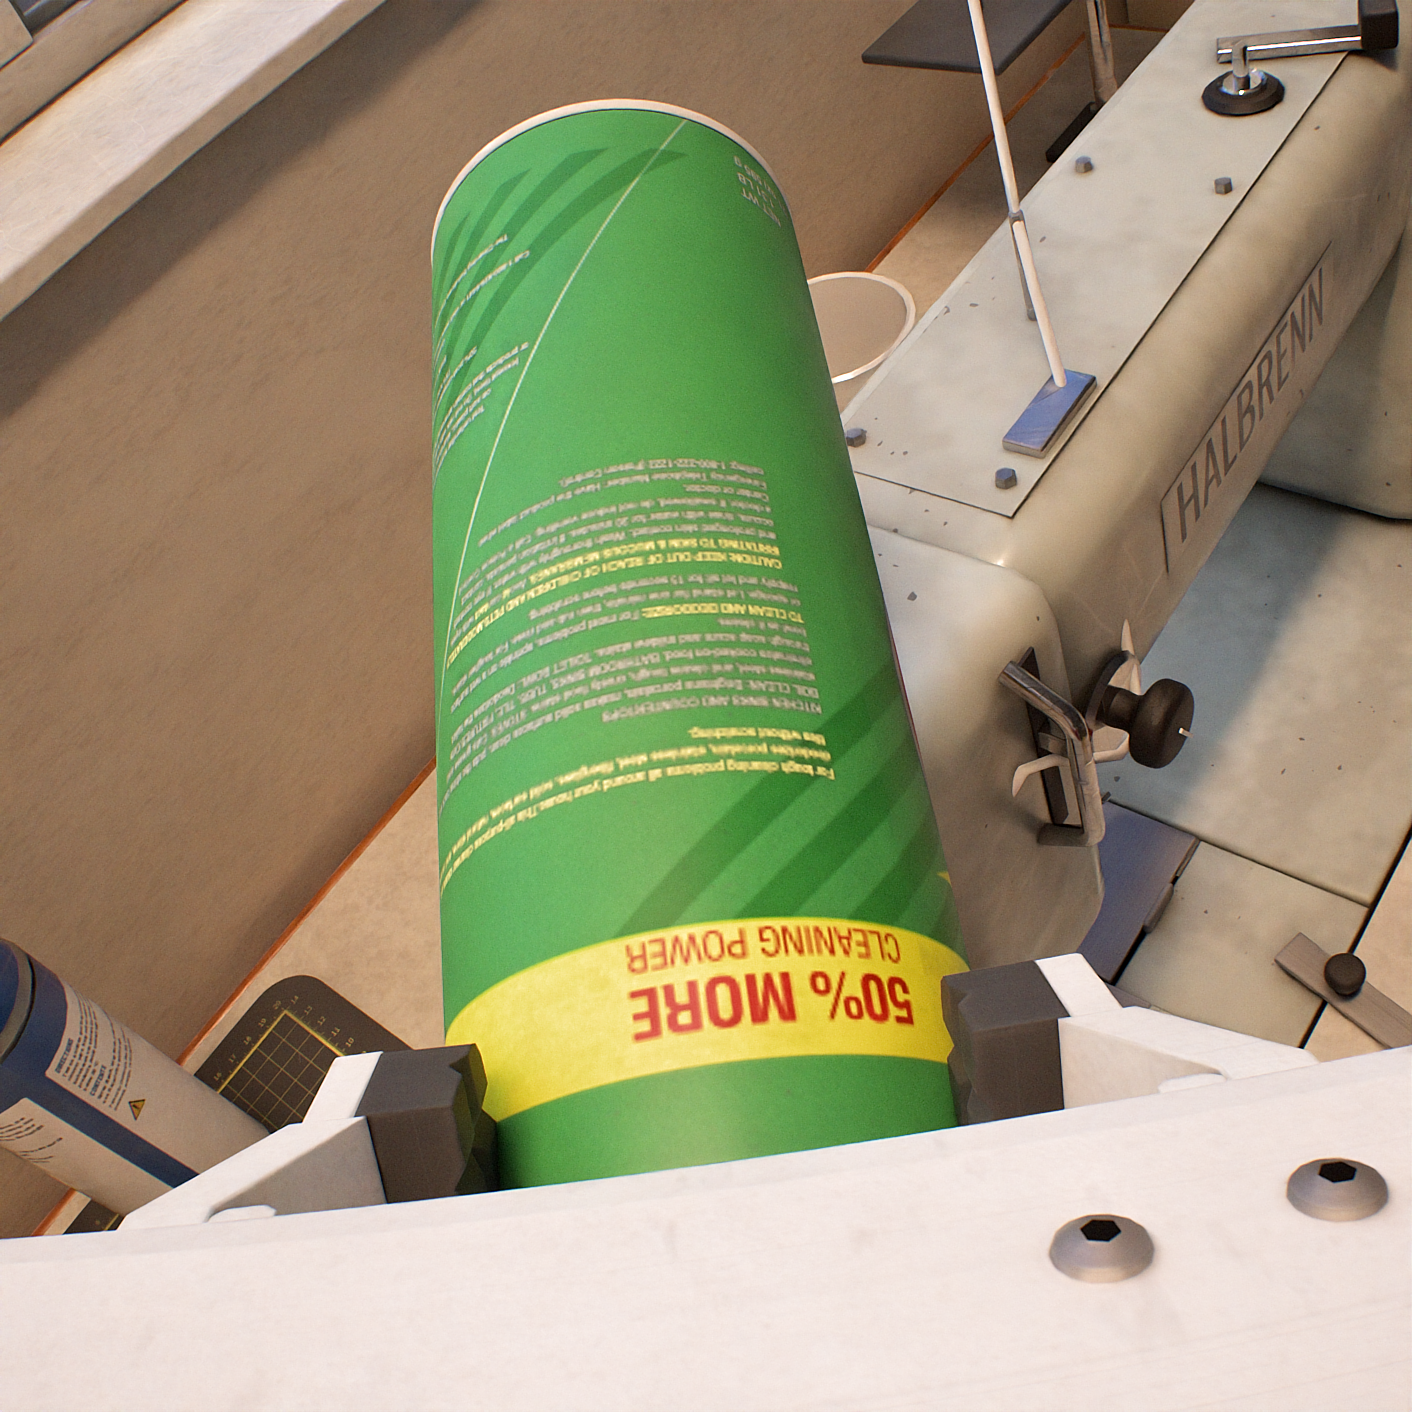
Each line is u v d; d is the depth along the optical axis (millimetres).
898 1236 83
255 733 602
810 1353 74
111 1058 450
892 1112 142
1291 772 532
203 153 494
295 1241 90
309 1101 570
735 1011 143
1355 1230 76
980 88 864
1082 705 374
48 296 468
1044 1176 87
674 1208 89
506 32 579
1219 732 552
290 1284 85
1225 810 531
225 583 566
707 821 155
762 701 165
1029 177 824
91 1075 440
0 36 516
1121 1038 122
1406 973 472
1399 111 430
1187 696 367
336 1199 123
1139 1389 67
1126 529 357
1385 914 488
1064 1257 77
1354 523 595
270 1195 116
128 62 542
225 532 558
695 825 155
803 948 148
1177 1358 69
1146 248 391
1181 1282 75
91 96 530
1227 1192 82
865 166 801
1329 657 558
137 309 496
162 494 530
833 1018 145
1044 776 343
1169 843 530
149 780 567
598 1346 76
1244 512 617
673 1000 144
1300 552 594
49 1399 75
